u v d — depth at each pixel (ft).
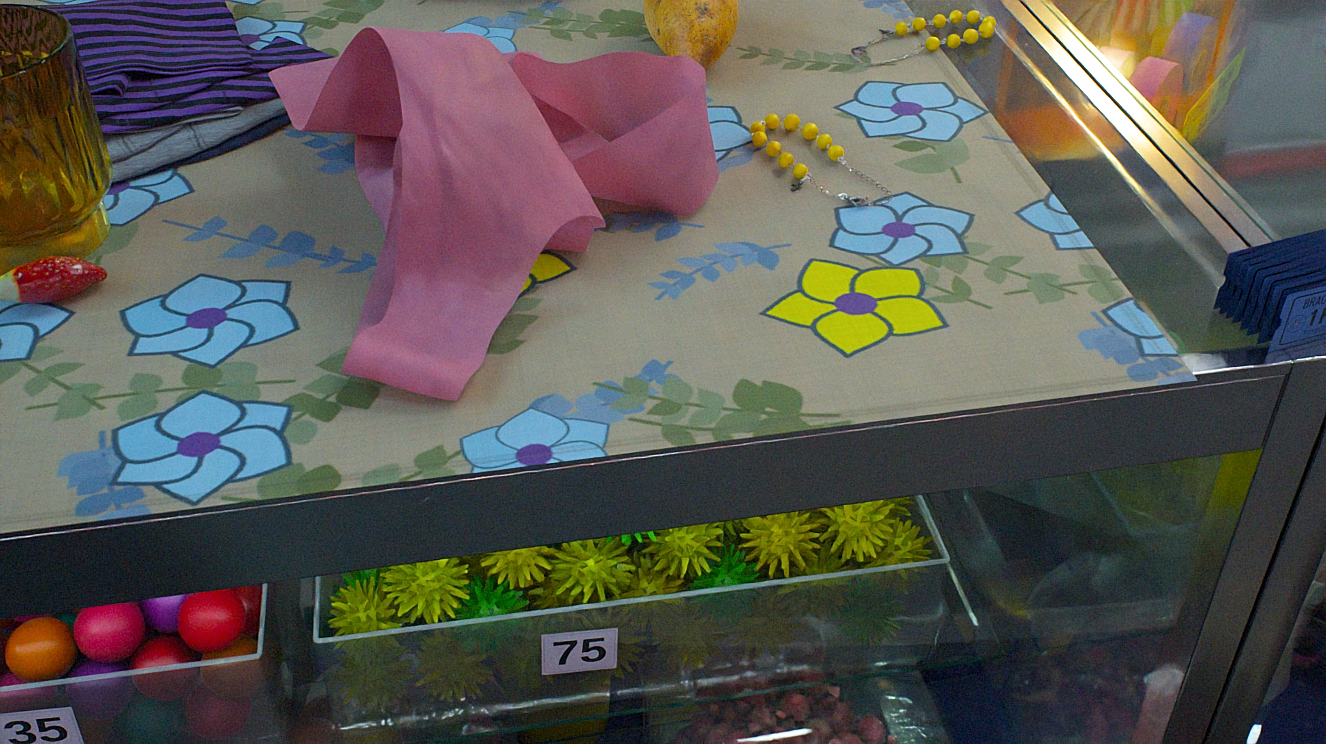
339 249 2.153
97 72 2.458
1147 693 2.460
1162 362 1.903
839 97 2.518
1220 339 2.094
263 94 2.488
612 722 4.667
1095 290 2.037
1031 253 2.116
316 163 2.360
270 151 2.395
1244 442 1.990
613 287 2.062
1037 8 2.808
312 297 2.053
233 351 1.953
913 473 1.913
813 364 1.911
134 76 2.490
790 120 2.398
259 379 1.903
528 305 2.029
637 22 2.779
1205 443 1.977
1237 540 2.119
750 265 2.102
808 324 1.983
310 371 1.915
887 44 2.685
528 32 2.751
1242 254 1.948
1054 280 2.059
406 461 1.768
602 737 4.621
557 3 2.856
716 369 1.906
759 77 2.585
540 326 1.989
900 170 2.314
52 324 2.010
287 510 1.758
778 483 1.879
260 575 1.818
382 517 1.793
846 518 2.878
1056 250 2.121
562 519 1.851
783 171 2.317
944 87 2.542
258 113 2.459
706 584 2.941
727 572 2.933
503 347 1.952
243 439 1.806
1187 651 2.298
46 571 1.751
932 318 1.990
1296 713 4.653
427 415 1.838
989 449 1.909
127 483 1.744
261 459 1.775
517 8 2.840
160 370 1.922
